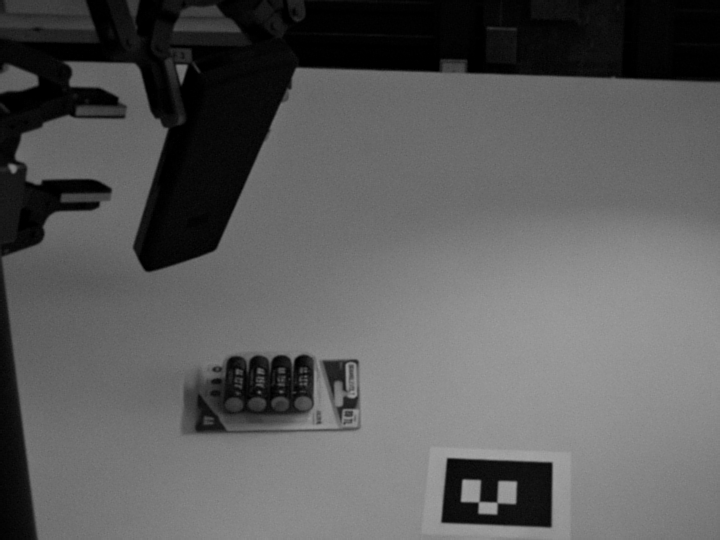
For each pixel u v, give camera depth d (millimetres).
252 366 1321
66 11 2340
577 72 2095
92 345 1374
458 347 1365
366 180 1575
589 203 1538
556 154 1609
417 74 1744
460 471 1242
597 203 1538
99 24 1134
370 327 1389
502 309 1406
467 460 1252
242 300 1422
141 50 1131
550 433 1276
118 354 1363
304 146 1628
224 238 1499
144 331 1388
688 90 1709
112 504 1218
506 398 1311
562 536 1184
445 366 1345
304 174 1586
